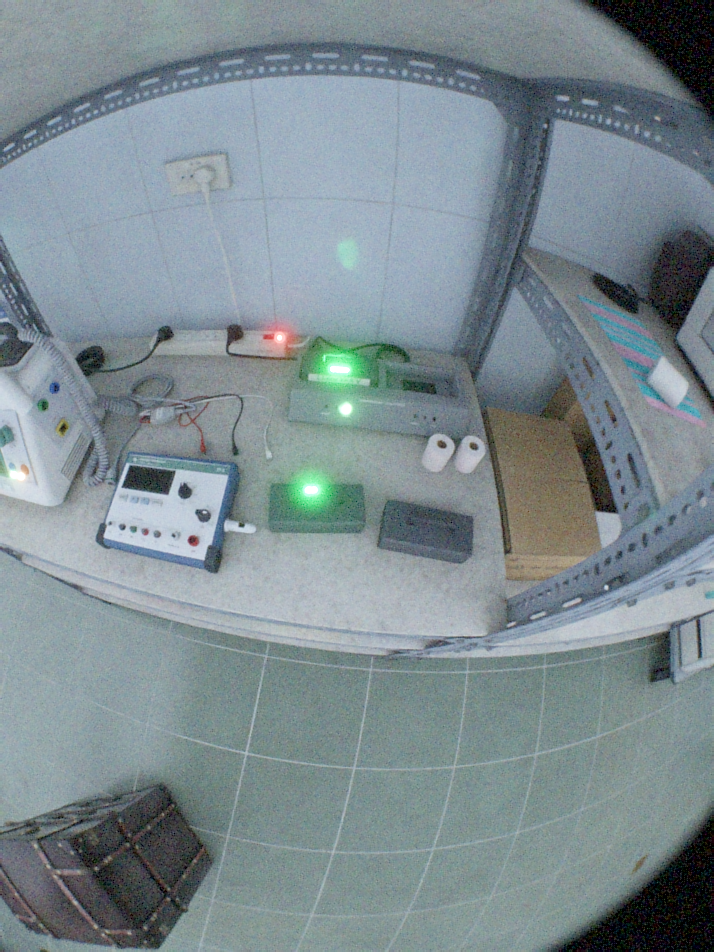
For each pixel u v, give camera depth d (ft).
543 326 1.280
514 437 1.927
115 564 1.662
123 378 2.465
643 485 0.649
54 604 4.318
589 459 2.280
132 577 1.619
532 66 0.342
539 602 1.099
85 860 1.070
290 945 1.179
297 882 2.017
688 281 0.738
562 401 2.173
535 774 2.360
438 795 2.564
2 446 1.452
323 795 2.797
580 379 1.018
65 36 0.230
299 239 1.994
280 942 1.235
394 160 1.391
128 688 3.663
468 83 0.741
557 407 2.251
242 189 1.729
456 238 1.711
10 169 1.439
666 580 0.482
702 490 0.369
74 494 1.921
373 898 1.698
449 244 1.763
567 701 2.838
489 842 1.905
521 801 2.172
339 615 1.455
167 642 4.010
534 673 3.211
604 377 0.859
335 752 3.112
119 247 2.166
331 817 2.604
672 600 1.471
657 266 0.982
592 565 0.816
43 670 3.743
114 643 4.006
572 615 0.843
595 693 2.746
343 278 2.191
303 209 1.800
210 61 0.880
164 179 1.685
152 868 1.471
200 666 3.825
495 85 0.683
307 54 0.819
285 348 2.343
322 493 1.566
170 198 1.810
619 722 2.299
